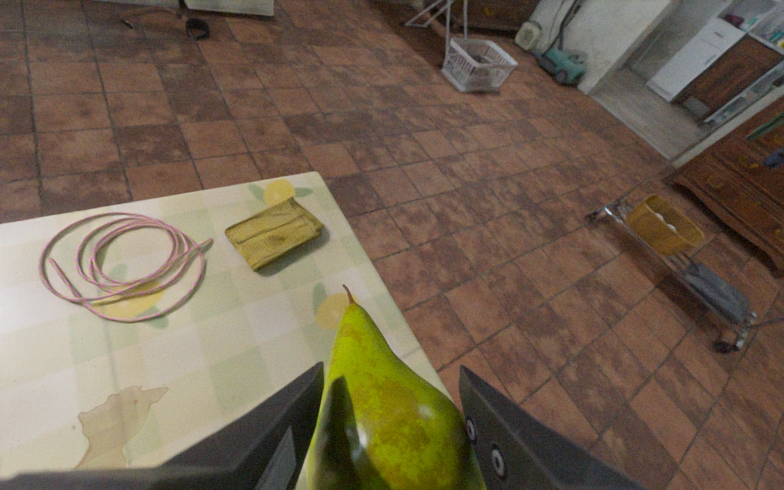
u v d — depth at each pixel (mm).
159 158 1328
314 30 2382
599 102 3322
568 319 1480
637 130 3177
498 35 3619
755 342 1790
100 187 1178
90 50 1571
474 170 1953
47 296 277
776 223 2197
